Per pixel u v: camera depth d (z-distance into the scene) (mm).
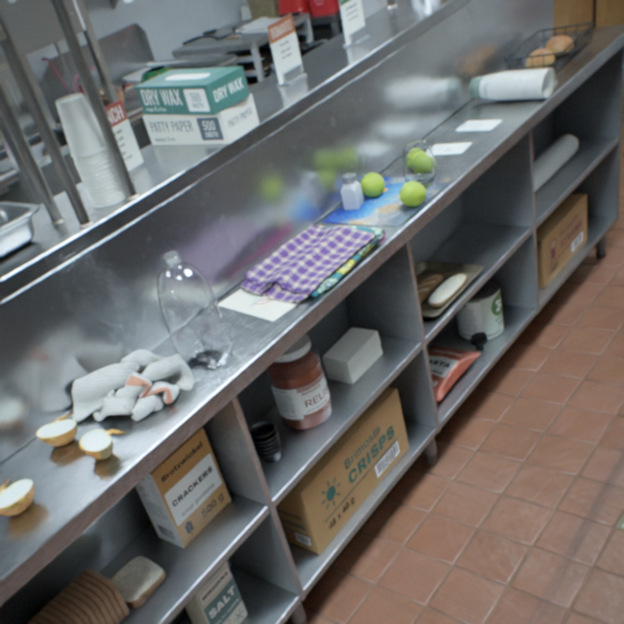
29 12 3429
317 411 2069
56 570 1748
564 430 2605
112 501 1454
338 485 2164
